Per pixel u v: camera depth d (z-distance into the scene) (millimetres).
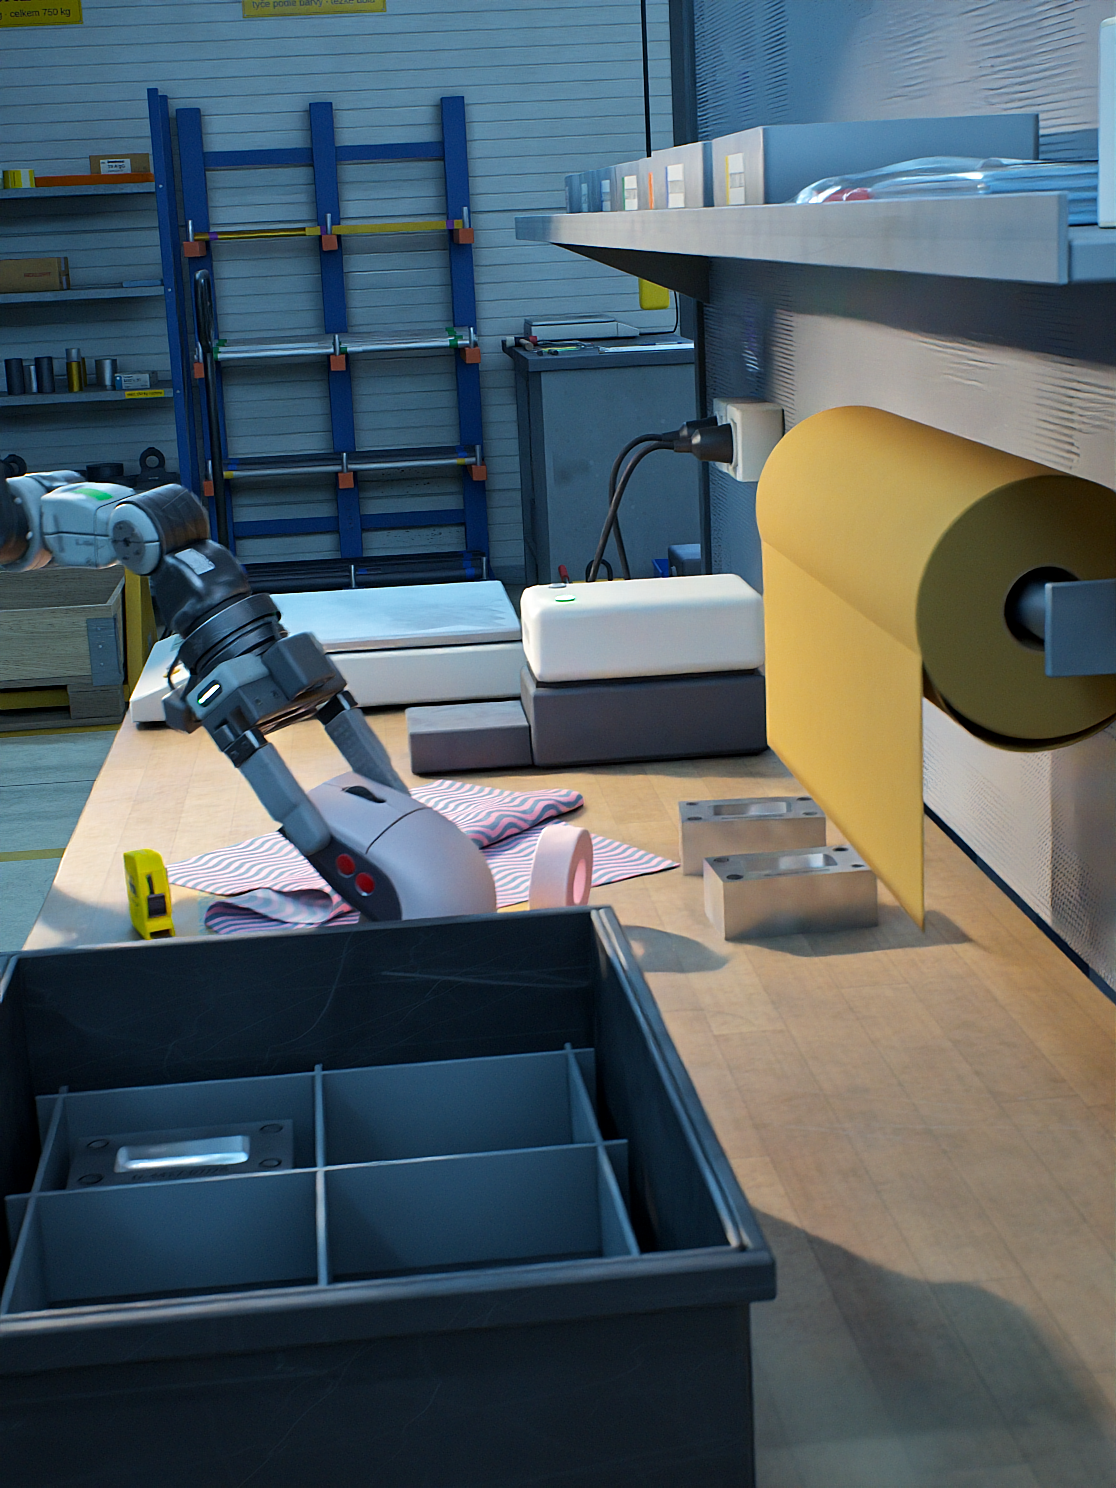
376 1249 993
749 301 2253
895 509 1085
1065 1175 1067
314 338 7936
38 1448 727
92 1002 1089
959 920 1450
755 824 1567
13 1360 711
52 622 6260
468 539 8257
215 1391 730
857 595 1127
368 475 8285
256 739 1136
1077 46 1214
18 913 4603
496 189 8103
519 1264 995
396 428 8259
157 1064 1100
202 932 1499
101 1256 979
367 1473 743
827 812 1252
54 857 5005
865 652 1130
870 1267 985
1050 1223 1018
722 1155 815
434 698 2138
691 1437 753
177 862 1664
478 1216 995
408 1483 745
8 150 7911
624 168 1833
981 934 1420
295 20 7910
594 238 1661
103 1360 715
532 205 8128
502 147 8073
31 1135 1082
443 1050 1115
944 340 1480
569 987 1116
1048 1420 855
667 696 1881
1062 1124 1126
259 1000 1099
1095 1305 942
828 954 1397
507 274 8173
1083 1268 975
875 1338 923
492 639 2135
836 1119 1145
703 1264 733
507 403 8276
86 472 7843
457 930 1103
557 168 8107
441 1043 1114
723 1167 805
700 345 2477
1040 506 1002
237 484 8245
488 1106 1106
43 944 1491
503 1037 1118
